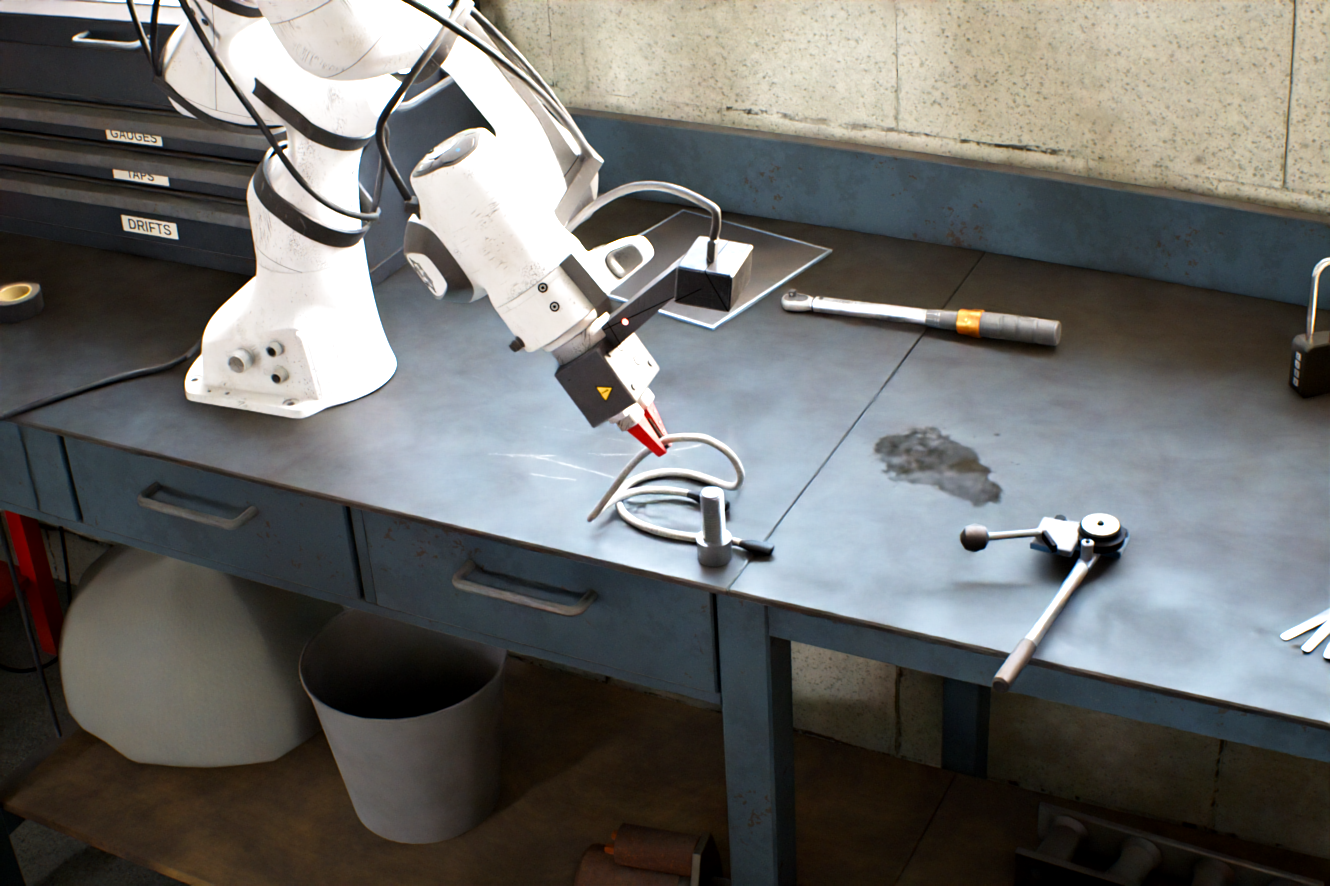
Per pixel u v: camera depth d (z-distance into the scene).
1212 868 2.228
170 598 2.471
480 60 1.618
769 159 2.252
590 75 2.365
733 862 1.853
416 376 2.013
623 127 2.321
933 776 2.494
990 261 2.161
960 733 2.468
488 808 2.473
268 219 1.890
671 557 1.702
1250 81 1.986
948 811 2.434
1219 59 1.991
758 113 2.286
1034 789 2.591
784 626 1.681
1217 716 1.520
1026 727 2.546
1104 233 2.102
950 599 1.622
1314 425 1.820
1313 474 1.746
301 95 1.808
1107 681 1.521
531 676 2.732
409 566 1.856
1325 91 1.953
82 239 2.364
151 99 2.193
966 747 2.474
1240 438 1.809
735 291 1.553
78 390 2.027
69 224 2.356
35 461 2.054
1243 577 1.617
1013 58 2.102
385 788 2.380
